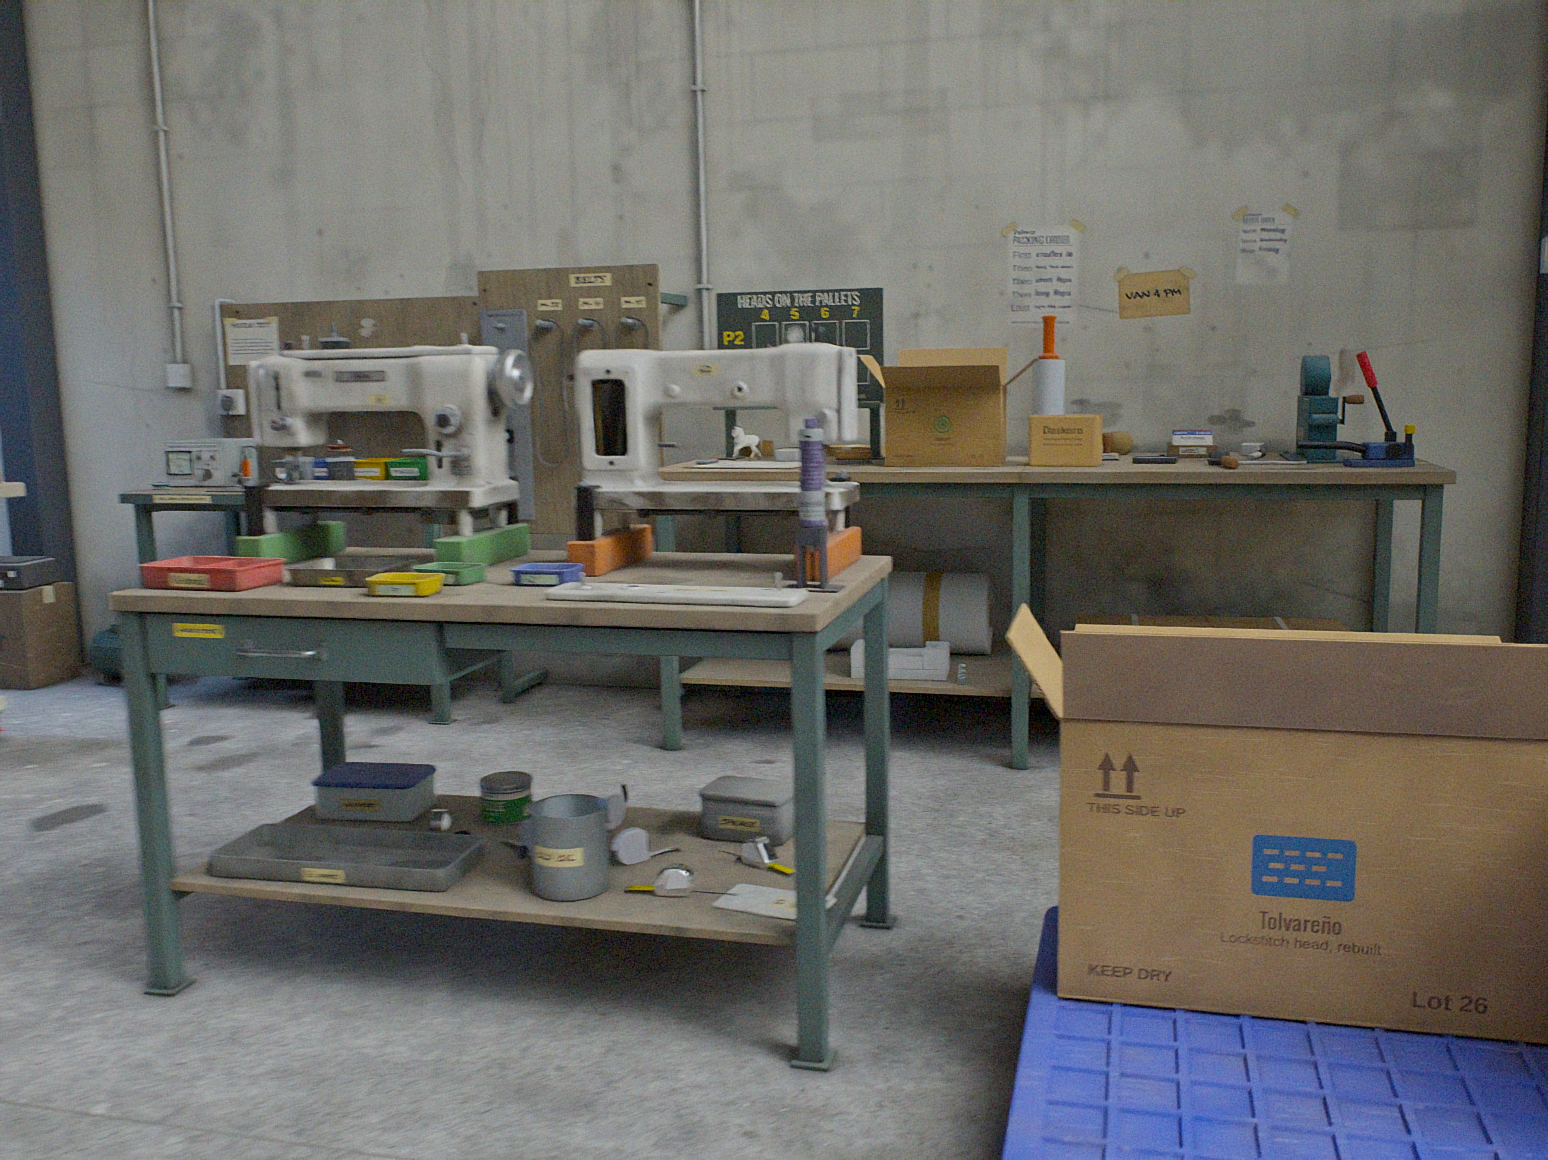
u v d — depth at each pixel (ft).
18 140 15.734
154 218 15.753
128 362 16.127
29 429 16.032
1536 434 12.162
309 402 8.263
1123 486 11.173
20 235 15.790
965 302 13.575
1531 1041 5.904
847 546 7.763
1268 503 13.133
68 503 16.579
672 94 14.010
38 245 16.050
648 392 7.691
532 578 7.329
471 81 14.537
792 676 6.515
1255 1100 5.488
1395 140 12.394
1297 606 13.205
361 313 14.977
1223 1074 5.725
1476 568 12.752
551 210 14.524
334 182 15.113
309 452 15.395
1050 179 13.199
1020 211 13.313
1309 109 12.535
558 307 13.622
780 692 14.675
